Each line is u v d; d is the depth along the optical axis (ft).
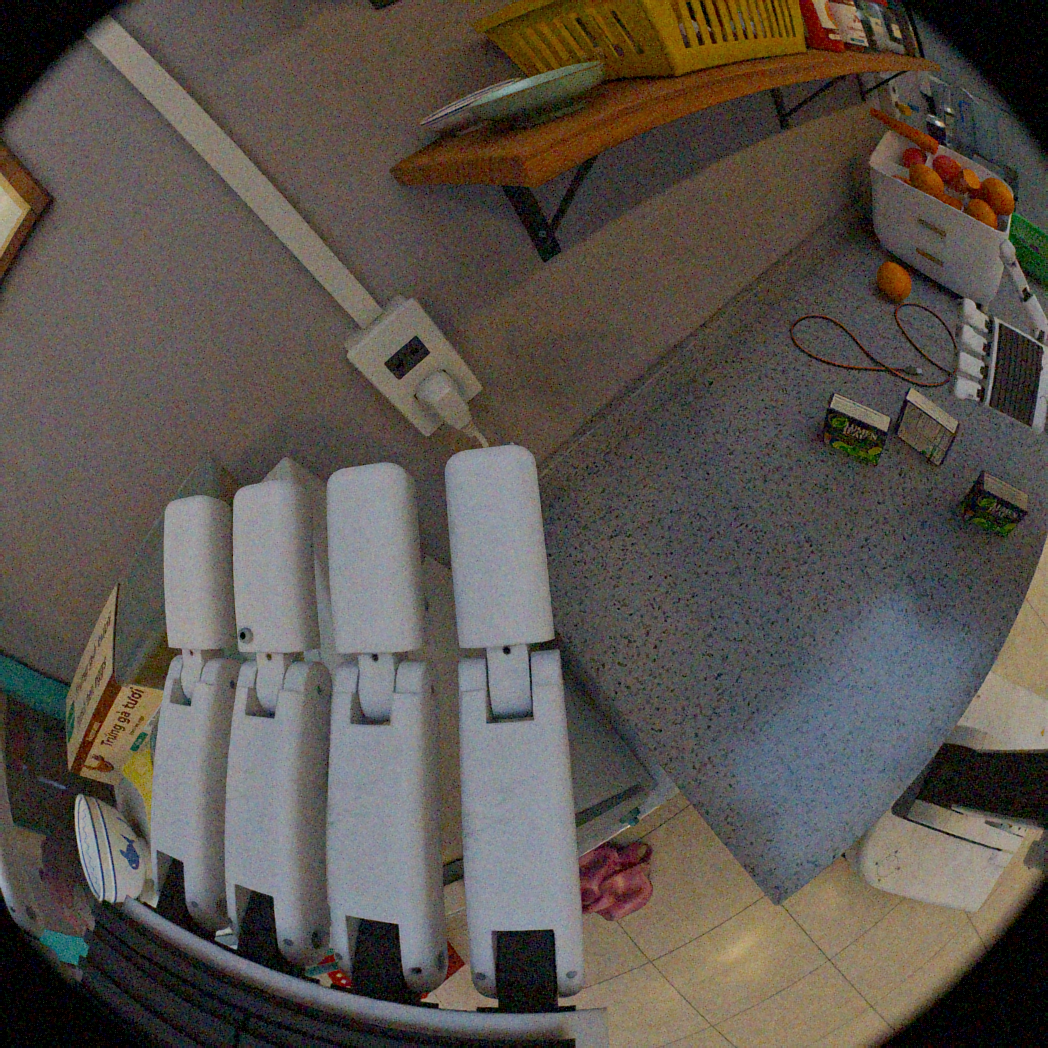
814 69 0.470
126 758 0.904
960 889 0.804
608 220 1.335
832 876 2.170
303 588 0.227
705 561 1.623
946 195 1.000
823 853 0.901
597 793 1.168
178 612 0.215
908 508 1.278
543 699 0.188
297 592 0.221
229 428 1.147
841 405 1.371
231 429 1.153
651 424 2.015
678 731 1.380
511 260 1.286
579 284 1.467
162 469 1.078
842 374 1.649
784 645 1.341
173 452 1.074
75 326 0.664
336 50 0.579
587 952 2.738
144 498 1.085
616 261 1.470
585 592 1.792
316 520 1.033
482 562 0.206
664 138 1.167
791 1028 1.145
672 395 2.035
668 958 2.401
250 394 1.127
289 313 1.048
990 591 0.941
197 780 0.170
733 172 1.385
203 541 0.226
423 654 1.006
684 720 1.390
